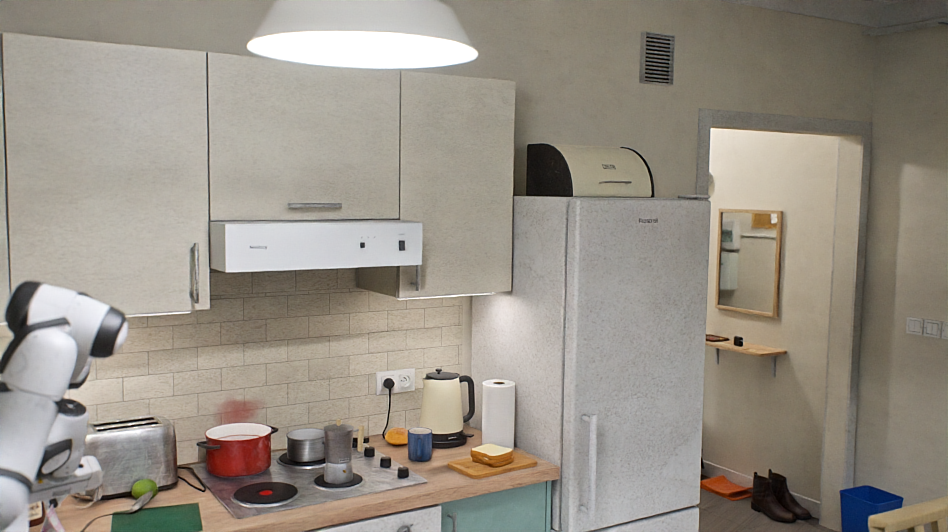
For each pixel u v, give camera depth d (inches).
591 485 110.29
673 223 117.10
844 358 183.14
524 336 119.02
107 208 91.84
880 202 178.52
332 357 120.54
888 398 178.56
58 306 65.36
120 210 92.52
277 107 100.49
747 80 159.51
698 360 121.77
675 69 150.02
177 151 95.07
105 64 90.60
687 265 119.12
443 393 119.31
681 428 121.12
